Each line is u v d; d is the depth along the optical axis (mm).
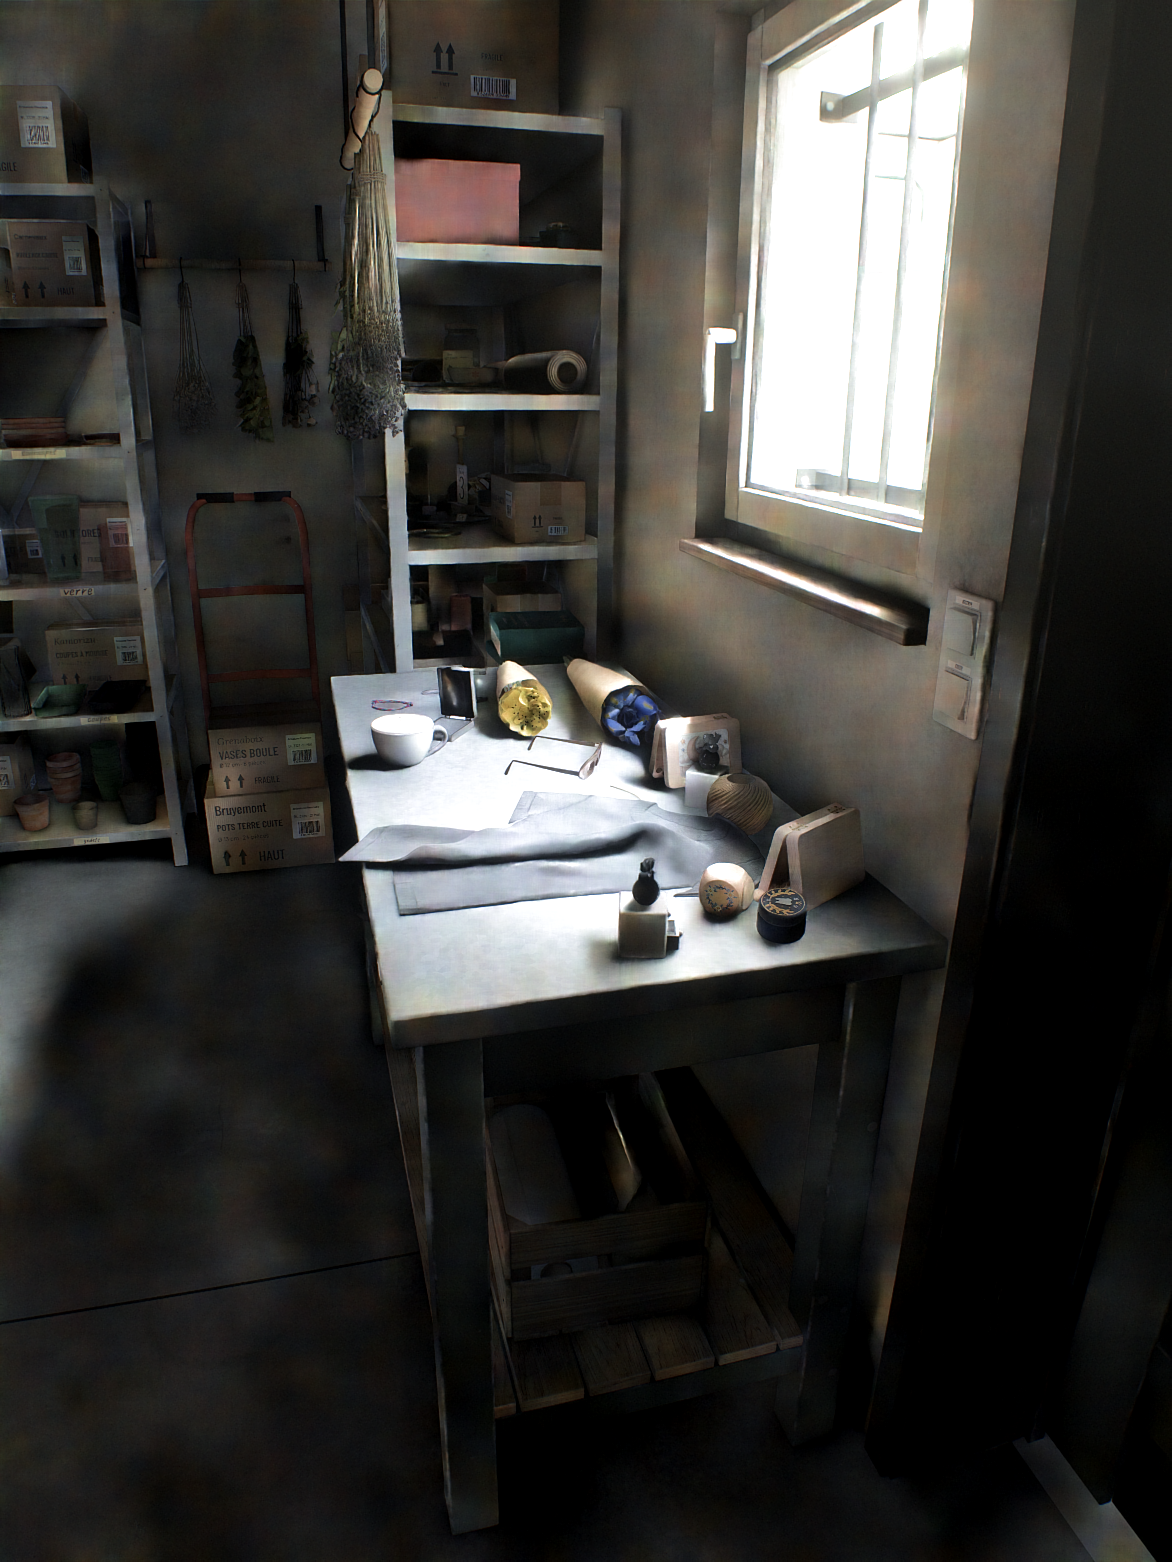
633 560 2216
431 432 3470
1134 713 1065
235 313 3188
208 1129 2108
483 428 3511
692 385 1816
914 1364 1345
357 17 2997
